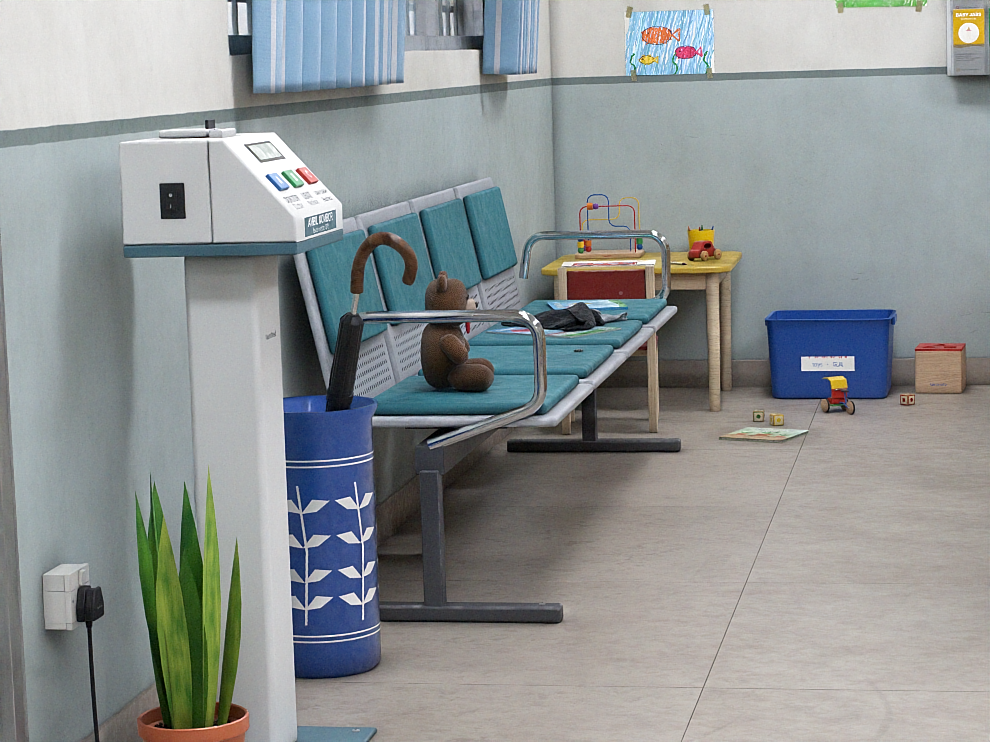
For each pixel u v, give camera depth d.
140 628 4.261
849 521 6.069
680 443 7.198
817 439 7.341
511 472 6.933
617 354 6.059
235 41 4.947
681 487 6.612
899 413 7.801
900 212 8.362
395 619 5.142
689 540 5.898
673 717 4.344
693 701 4.446
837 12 8.316
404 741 4.246
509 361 5.781
